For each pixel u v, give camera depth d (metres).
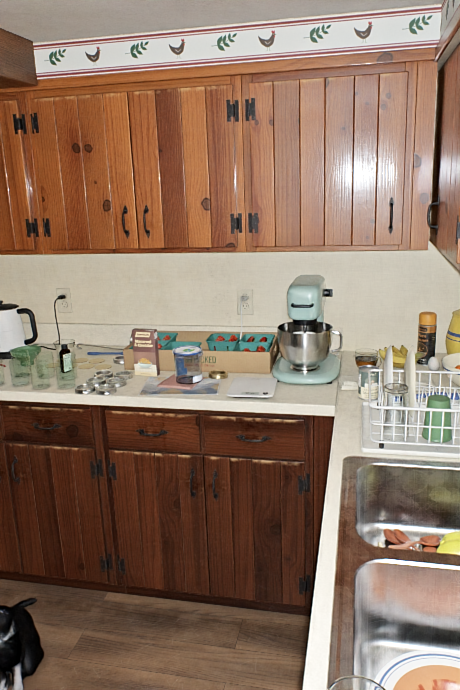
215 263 2.532
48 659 2.109
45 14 1.783
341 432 1.703
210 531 2.156
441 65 2.025
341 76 1.943
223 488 2.098
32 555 2.363
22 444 2.235
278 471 2.035
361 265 2.405
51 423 2.182
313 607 1.013
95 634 2.219
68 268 2.685
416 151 1.970
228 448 2.053
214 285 2.559
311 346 2.057
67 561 2.333
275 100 2.005
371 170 1.998
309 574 2.136
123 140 2.151
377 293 2.420
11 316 2.553
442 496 1.486
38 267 2.715
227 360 2.260
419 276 2.367
